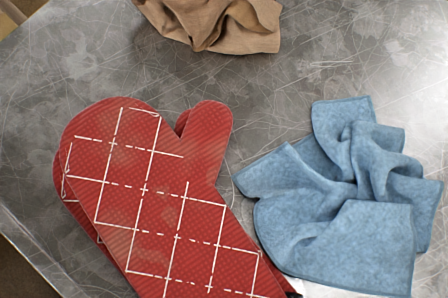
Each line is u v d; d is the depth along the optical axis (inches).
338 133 40.61
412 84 41.80
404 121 41.20
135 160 38.29
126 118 38.96
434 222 39.71
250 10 40.52
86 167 38.18
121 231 37.40
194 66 41.77
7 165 39.98
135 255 37.09
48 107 40.92
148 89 41.34
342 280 38.68
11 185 39.69
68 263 38.66
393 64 42.09
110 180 38.07
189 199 37.92
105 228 37.49
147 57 41.85
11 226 35.91
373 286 38.64
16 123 40.62
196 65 41.79
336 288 38.64
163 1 40.97
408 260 38.78
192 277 36.83
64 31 42.15
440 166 40.55
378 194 38.53
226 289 36.73
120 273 38.09
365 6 43.03
